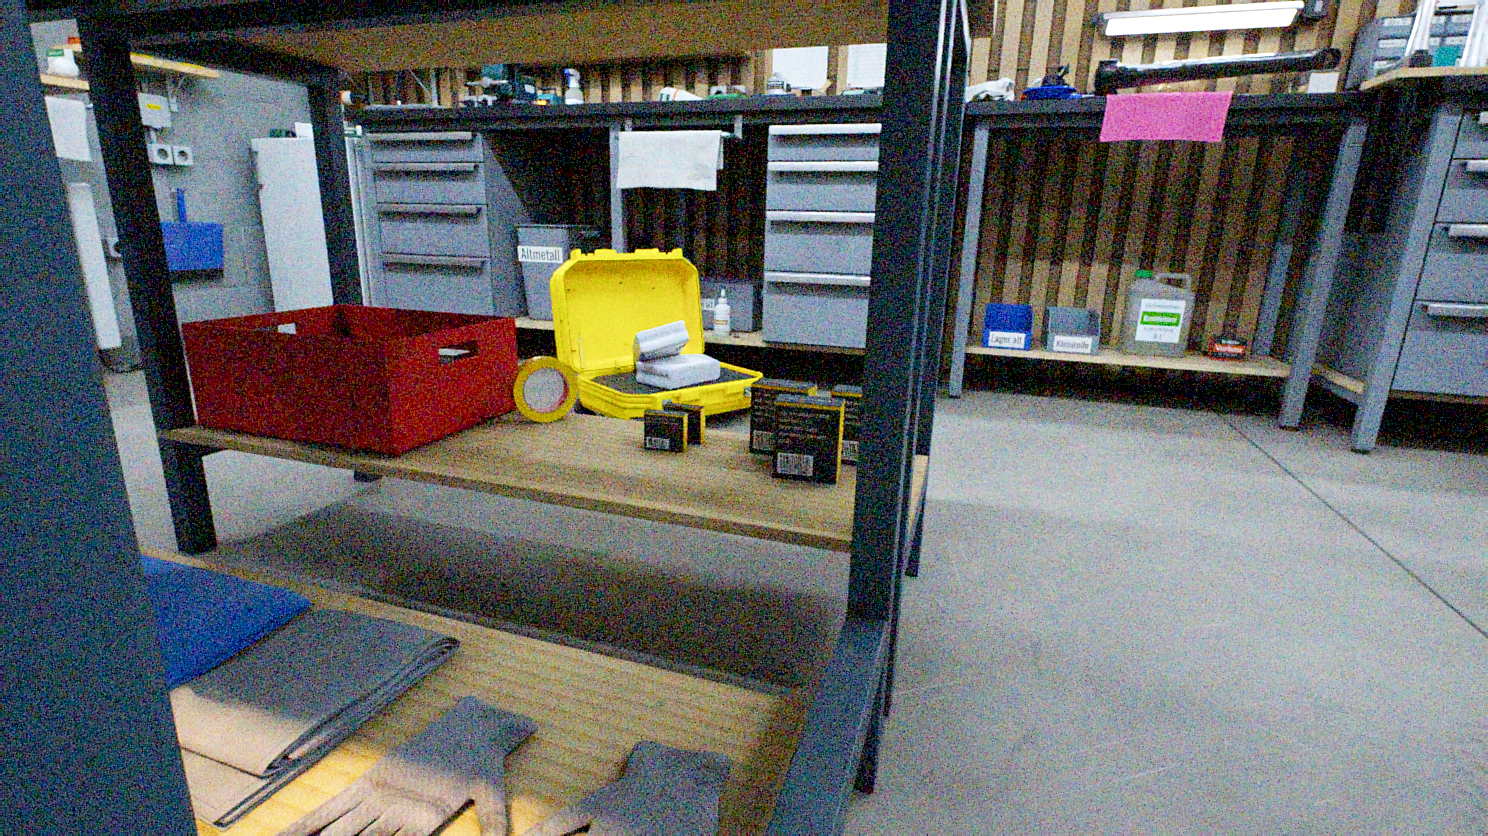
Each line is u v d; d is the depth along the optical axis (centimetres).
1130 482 164.3
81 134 214.6
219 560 117.9
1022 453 183.5
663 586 112.9
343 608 82.3
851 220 214.4
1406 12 212.5
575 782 57.8
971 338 257.4
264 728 57.9
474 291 268.6
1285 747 80.8
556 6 78.3
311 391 105.6
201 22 92.9
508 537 128.8
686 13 94.2
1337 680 93.2
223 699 61.6
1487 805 73.2
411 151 263.1
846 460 104.9
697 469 101.8
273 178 290.5
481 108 244.6
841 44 108.6
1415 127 185.6
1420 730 84.1
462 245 265.5
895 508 64.8
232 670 66.5
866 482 65.1
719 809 55.5
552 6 78.3
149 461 162.9
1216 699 88.8
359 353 100.9
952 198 102.3
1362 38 212.6
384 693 65.1
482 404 120.4
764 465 104.1
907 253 59.2
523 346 316.7
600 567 118.6
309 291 298.4
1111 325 258.1
